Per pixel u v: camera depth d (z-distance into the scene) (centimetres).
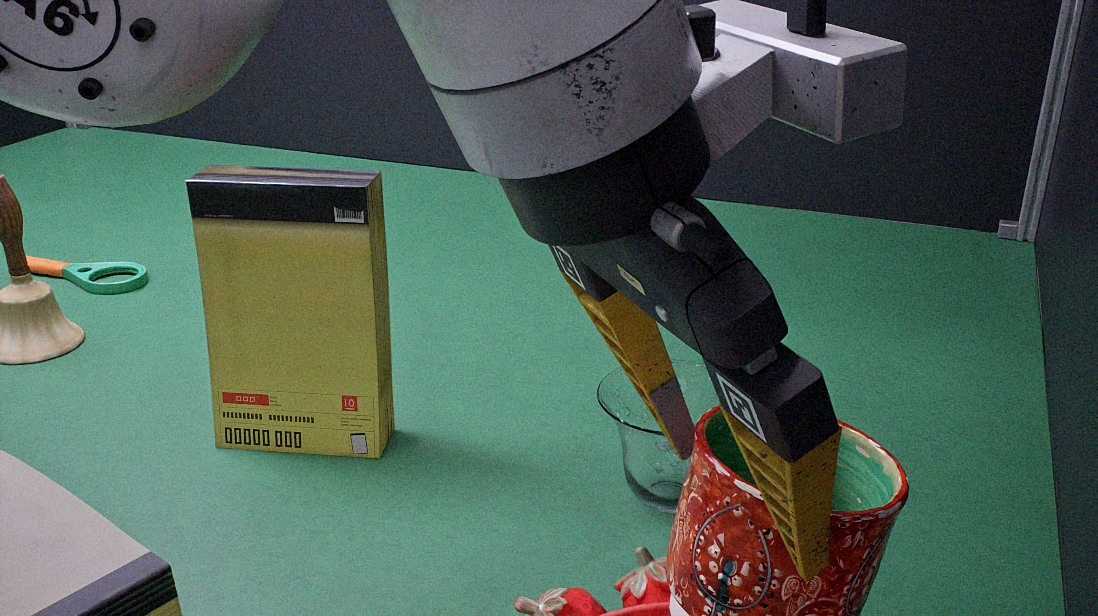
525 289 104.6
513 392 84.8
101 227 122.0
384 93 143.4
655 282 29.4
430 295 103.3
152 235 119.4
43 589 55.9
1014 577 63.2
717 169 129.4
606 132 27.0
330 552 65.6
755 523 37.9
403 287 105.2
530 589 62.3
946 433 78.8
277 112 151.4
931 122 117.7
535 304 101.2
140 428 79.7
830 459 30.6
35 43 20.6
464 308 100.3
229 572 63.8
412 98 142.0
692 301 28.3
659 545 66.2
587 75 26.1
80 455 76.1
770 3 119.3
